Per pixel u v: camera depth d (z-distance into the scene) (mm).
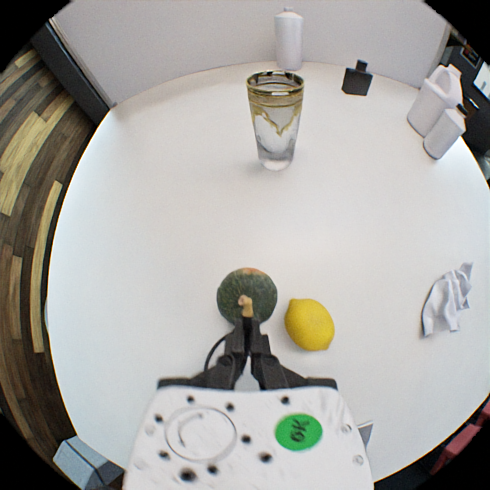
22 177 532
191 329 231
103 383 210
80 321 252
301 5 197
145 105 435
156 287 254
